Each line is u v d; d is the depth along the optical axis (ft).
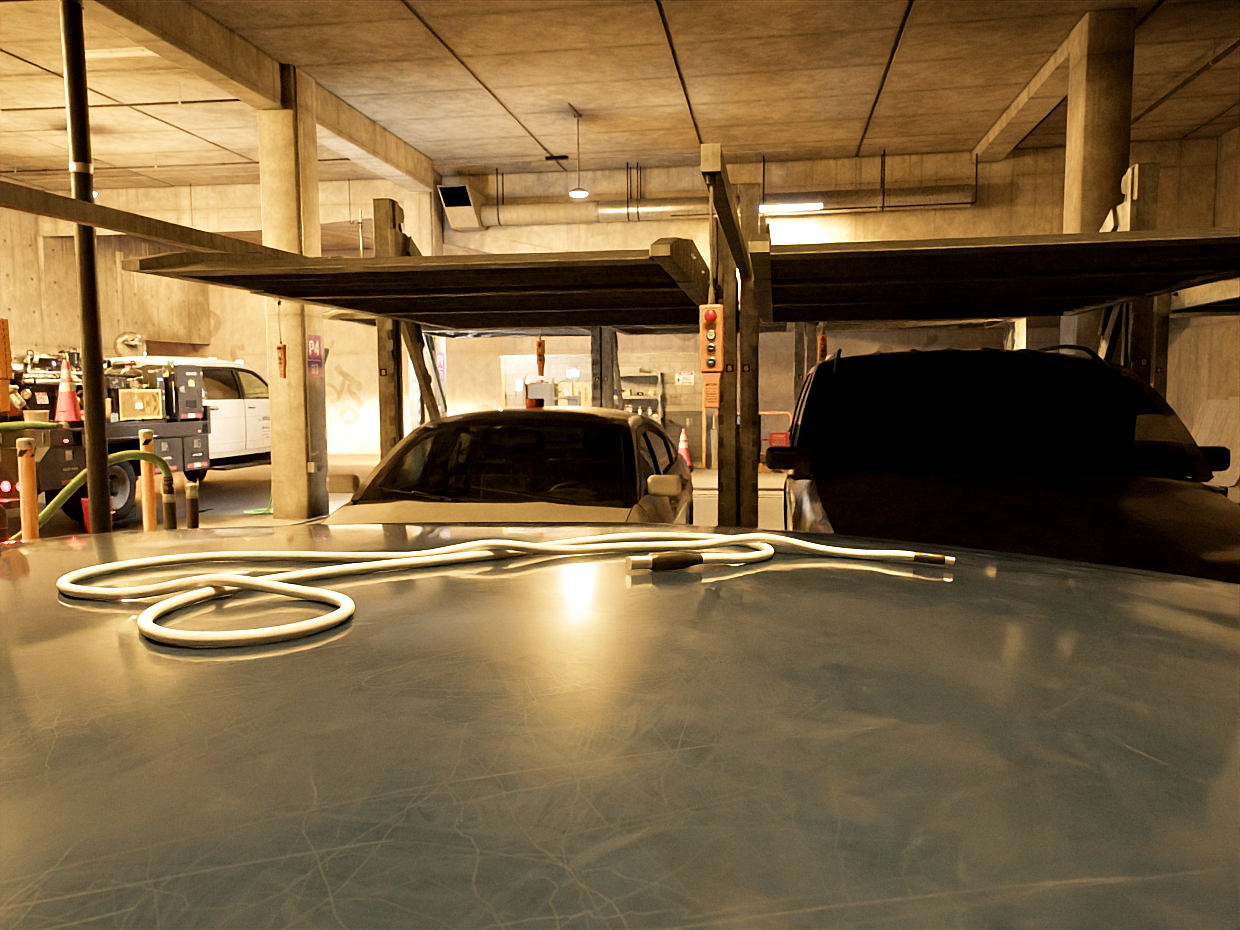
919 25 35.470
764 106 45.167
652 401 64.132
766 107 45.331
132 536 2.931
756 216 22.032
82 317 27.576
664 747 1.101
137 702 1.256
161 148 52.325
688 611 1.681
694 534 2.469
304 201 39.972
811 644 1.508
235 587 1.846
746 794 0.999
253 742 1.118
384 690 1.274
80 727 1.180
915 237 55.299
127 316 72.107
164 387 44.040
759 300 19.283
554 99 43.795
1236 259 14.870
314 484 40.834
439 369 58.730
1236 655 1.668
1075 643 1.635
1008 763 1.107
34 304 63.287
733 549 2.363
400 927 0.784
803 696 1.274
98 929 0.792
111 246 70.444
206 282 15.557
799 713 1.216
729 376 22.388
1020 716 1.251
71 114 27.165
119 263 71.272
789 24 35.115
